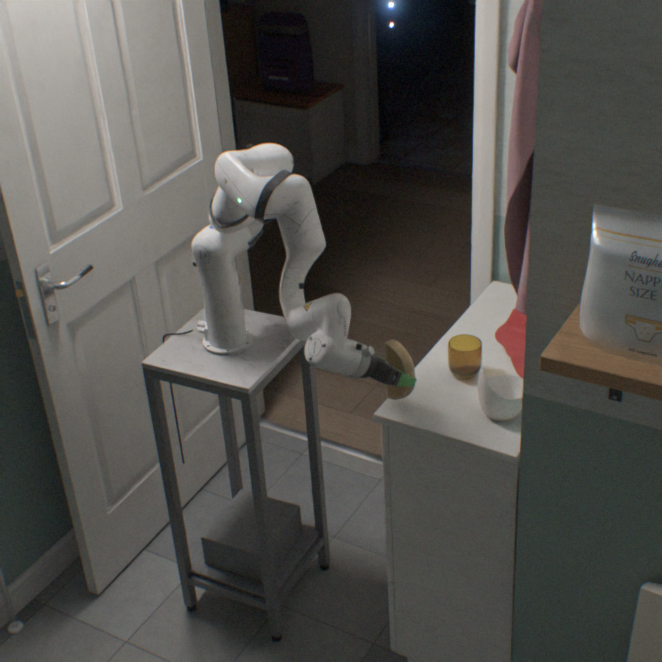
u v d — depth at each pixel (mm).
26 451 2876
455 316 4248
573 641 2284
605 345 1704
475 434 2219
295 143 5434
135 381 2950
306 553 2921
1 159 2331
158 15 2717
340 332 2077
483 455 2207
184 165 2953
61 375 2657
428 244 4820
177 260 3011
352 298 4422
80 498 2831
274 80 5363
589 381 1695
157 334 2991
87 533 2892
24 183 2407
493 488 2238
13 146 2355
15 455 2842
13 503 2878
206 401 3309
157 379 2543
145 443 3056
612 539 2091
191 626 2891
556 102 1711
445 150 5800
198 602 2966
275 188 2070
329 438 3588
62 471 2783
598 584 2168
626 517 2046
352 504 3288
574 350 1728
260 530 2623
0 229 2617
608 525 2079
